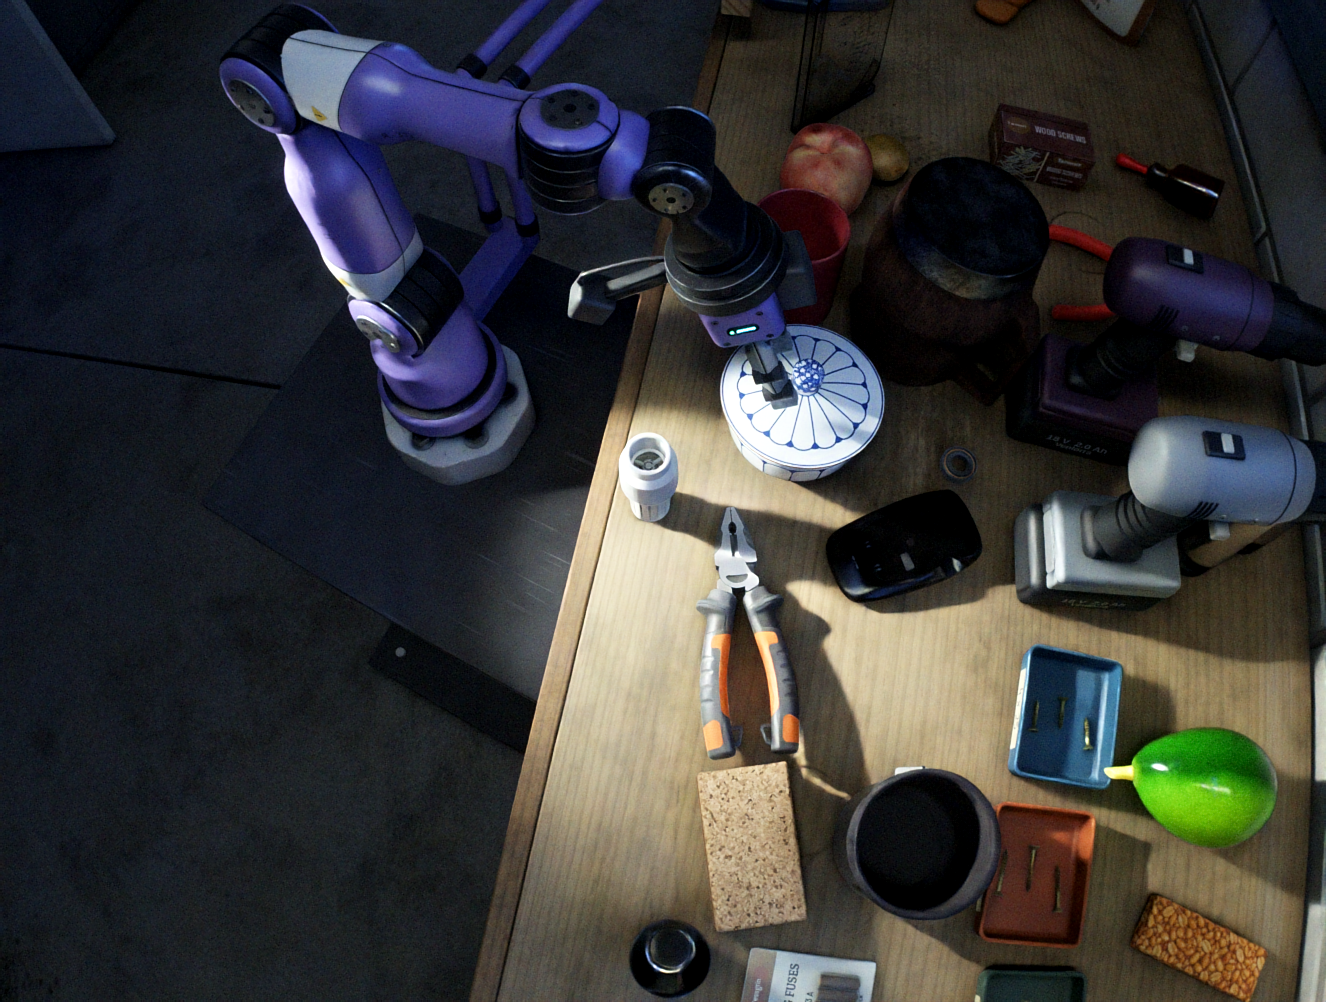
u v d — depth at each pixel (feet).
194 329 5.939
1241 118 2.556
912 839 1.759
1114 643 1.939
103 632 5.010
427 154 6.526
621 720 1.923
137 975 4.137
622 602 2.034
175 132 6.901
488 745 4.697
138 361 5.853
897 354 2.102
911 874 1.728
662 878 1.778
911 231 1.756
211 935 4.253
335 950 4.235
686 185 1.203
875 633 1.981
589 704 1.940
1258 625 1.931
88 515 5.356
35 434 5.649
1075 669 1.907
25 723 4.762
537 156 1.180
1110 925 1.671
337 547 2.554
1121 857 1.732
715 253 1.361
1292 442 1.353
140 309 6.057
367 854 4.456
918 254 1.762
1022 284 1.748
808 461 1.897
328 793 4.597
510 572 2.505
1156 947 1.595
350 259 1.785
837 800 1.831
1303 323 1.495
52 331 6.038
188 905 4.321
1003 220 1.753
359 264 1.801
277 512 2.608
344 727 4.751
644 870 1.786
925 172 1.791
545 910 1.756
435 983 4.164
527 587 2.486
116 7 7.661
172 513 5.337
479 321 2.474
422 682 4.799
